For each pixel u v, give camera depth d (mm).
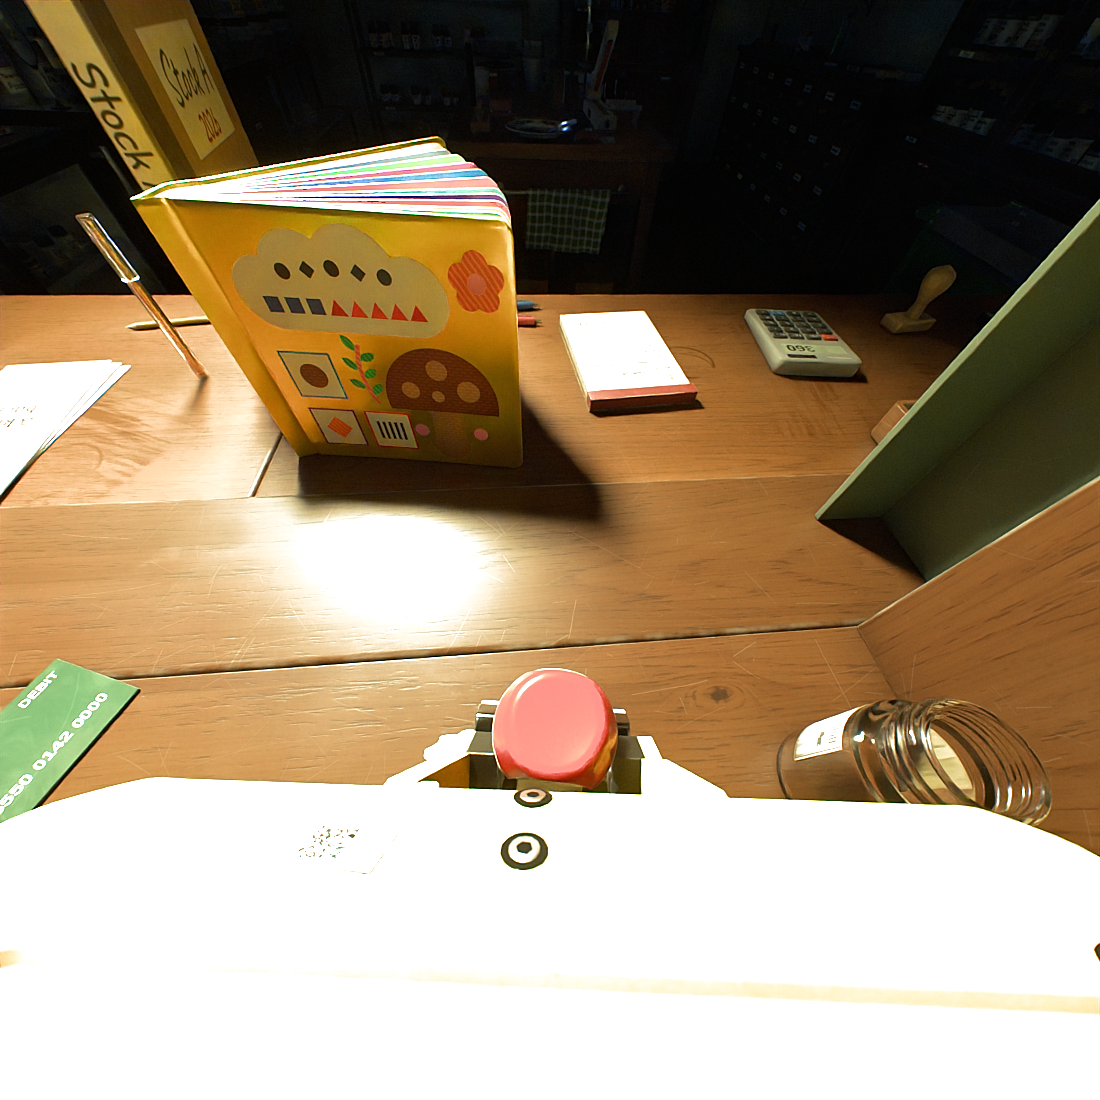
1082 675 141
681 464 380
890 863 67
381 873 62
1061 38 1503
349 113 3400
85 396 401
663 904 58
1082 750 142
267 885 60
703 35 3461
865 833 74
